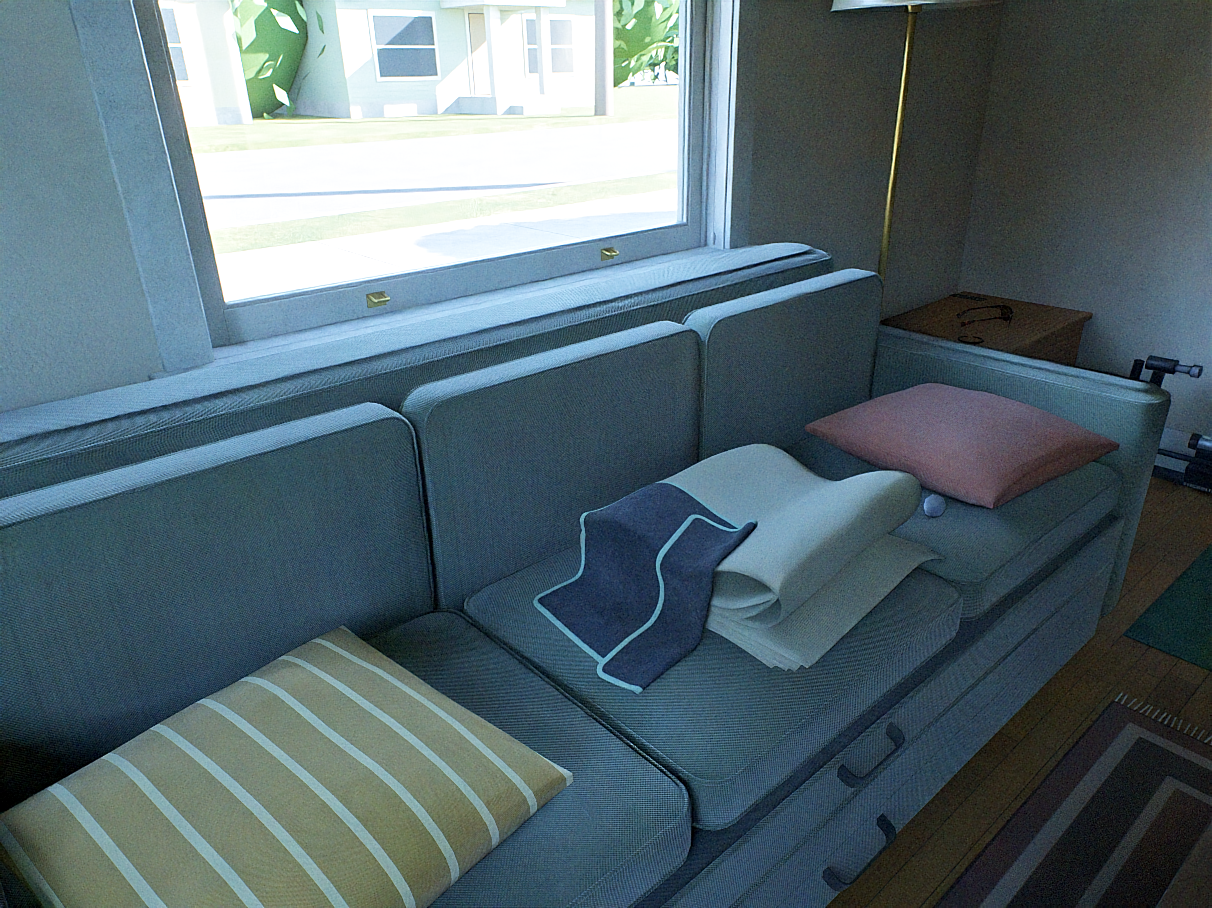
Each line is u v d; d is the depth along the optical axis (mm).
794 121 2238
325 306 1608
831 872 1235
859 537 1257
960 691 1417
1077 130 2685
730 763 1029
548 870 891
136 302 1333
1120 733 1692
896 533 1502
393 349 1391
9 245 1209
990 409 1704
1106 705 1772
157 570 1052
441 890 817
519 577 1398
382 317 1657
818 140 2327
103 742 1072
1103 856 1438
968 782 1590
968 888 1385
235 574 1119
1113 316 2759
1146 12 2477
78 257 1266
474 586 1415
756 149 2172
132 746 920
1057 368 1846
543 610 1299
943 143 2752
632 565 1282
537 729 1069
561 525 1496
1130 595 2126
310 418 1218
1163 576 2200
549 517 1469
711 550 1248
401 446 1248
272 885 755
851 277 1939
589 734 1069
